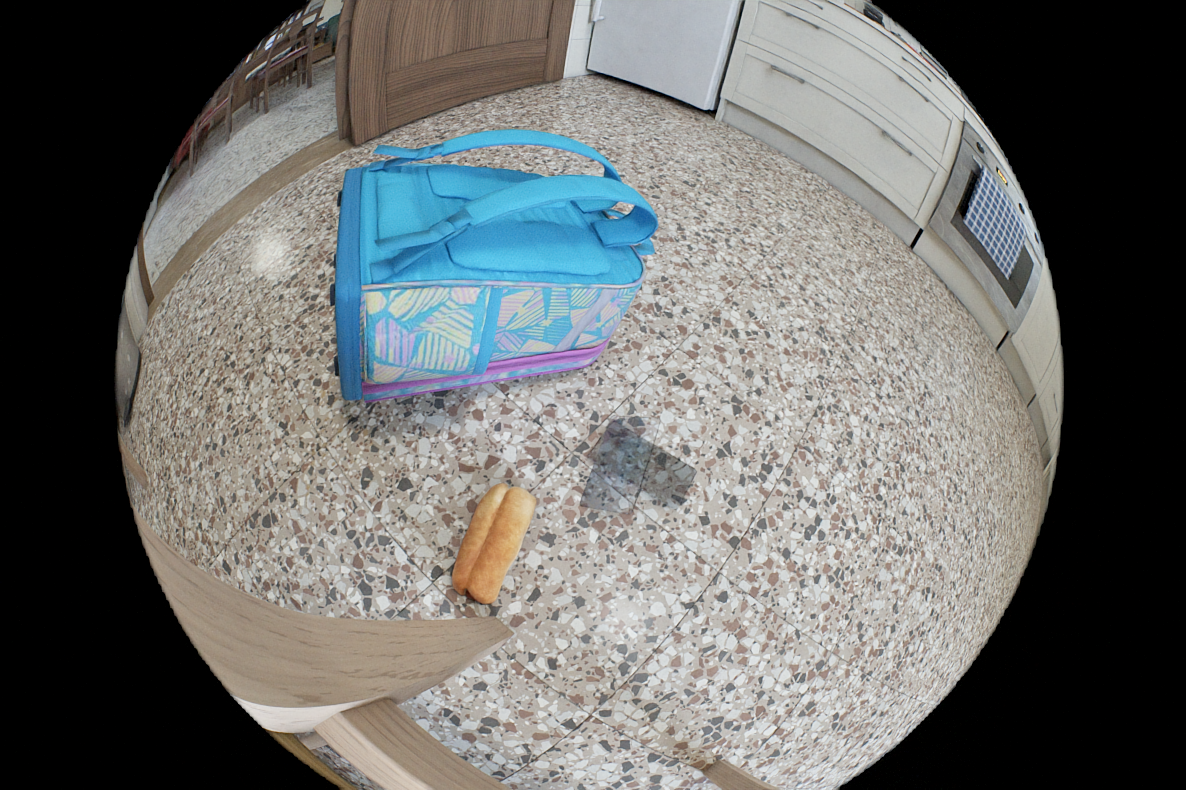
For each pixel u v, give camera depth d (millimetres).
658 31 1155
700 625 461
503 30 1028
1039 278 503
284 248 732
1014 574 430
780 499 569
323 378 579
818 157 1216
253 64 1004
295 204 828
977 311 1001
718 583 495
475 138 483
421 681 123
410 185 453
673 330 715
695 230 888
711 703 397
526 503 483
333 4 1987
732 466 591
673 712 389
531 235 488
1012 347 876
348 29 660
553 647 431
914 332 853
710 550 520
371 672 92
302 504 468
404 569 455
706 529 535
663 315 730
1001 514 572
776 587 495
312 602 397
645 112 1297
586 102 1289
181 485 405
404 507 499
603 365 657
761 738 356
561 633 442
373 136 1011
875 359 763
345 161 953
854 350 764
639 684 412
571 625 449
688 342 705
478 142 478
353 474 509
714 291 784
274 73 2245
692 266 815
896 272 1000
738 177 1090
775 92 1113
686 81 1273
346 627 106
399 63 863
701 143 1196
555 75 1385
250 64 957
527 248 462
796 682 409
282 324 622
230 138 1346
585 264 498
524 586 469
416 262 397
